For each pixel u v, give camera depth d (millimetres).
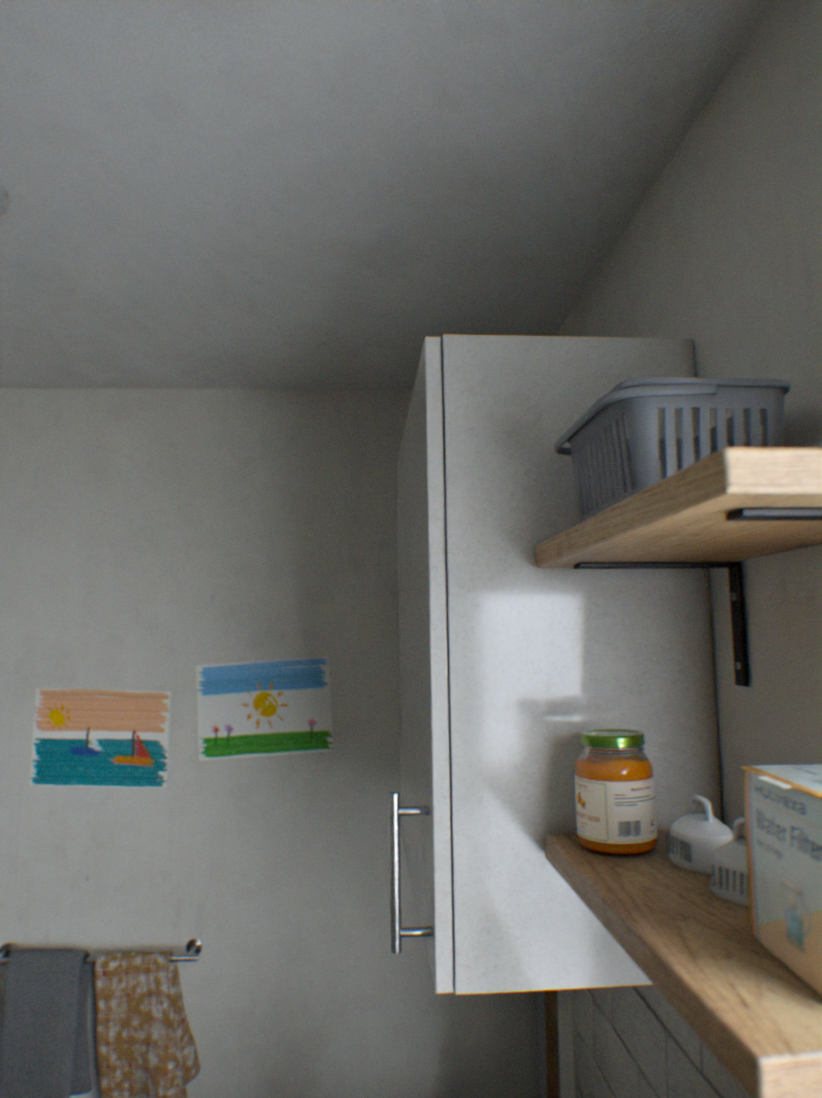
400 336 1423
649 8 670
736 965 438
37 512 1647
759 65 686
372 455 1711
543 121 824
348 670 1649
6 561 1630
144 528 1658
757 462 374
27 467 1658
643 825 664
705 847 613
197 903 1570
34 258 1104
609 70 748
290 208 989
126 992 1469
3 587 1623
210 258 1117
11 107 785
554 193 962
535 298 1267
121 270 1148
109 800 1584
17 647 1609
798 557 638
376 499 1699
